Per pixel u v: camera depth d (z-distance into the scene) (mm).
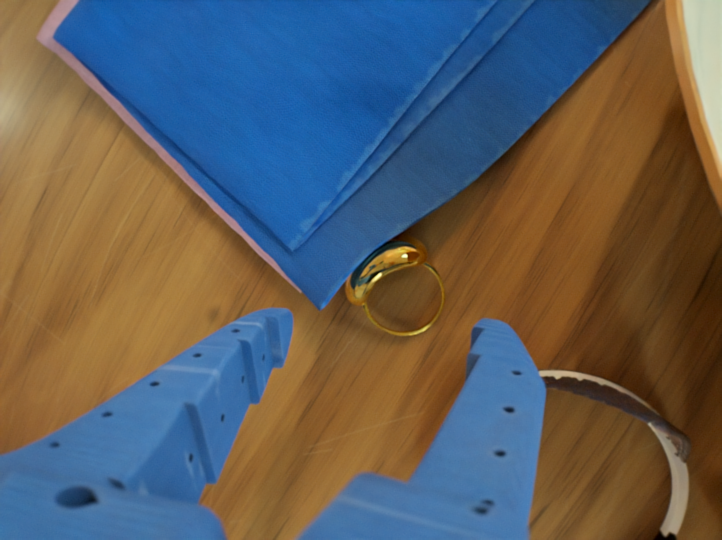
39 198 162
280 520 147
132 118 154
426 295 141
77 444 73
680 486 124
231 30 143
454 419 80
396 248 128
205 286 151
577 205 136
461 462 72
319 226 138
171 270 153
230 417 98
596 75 135
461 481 68
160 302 154
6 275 164
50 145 162
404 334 140
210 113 143
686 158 131
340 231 135
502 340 101
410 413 141
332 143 138
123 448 73
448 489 67
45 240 161
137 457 71
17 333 163
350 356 144
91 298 158
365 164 138
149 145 154
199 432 87
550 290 136
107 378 156
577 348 135
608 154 134
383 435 142
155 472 74
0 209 165
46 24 153
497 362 94
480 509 52
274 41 140
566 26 133
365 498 52
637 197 133
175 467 80
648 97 133
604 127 135
